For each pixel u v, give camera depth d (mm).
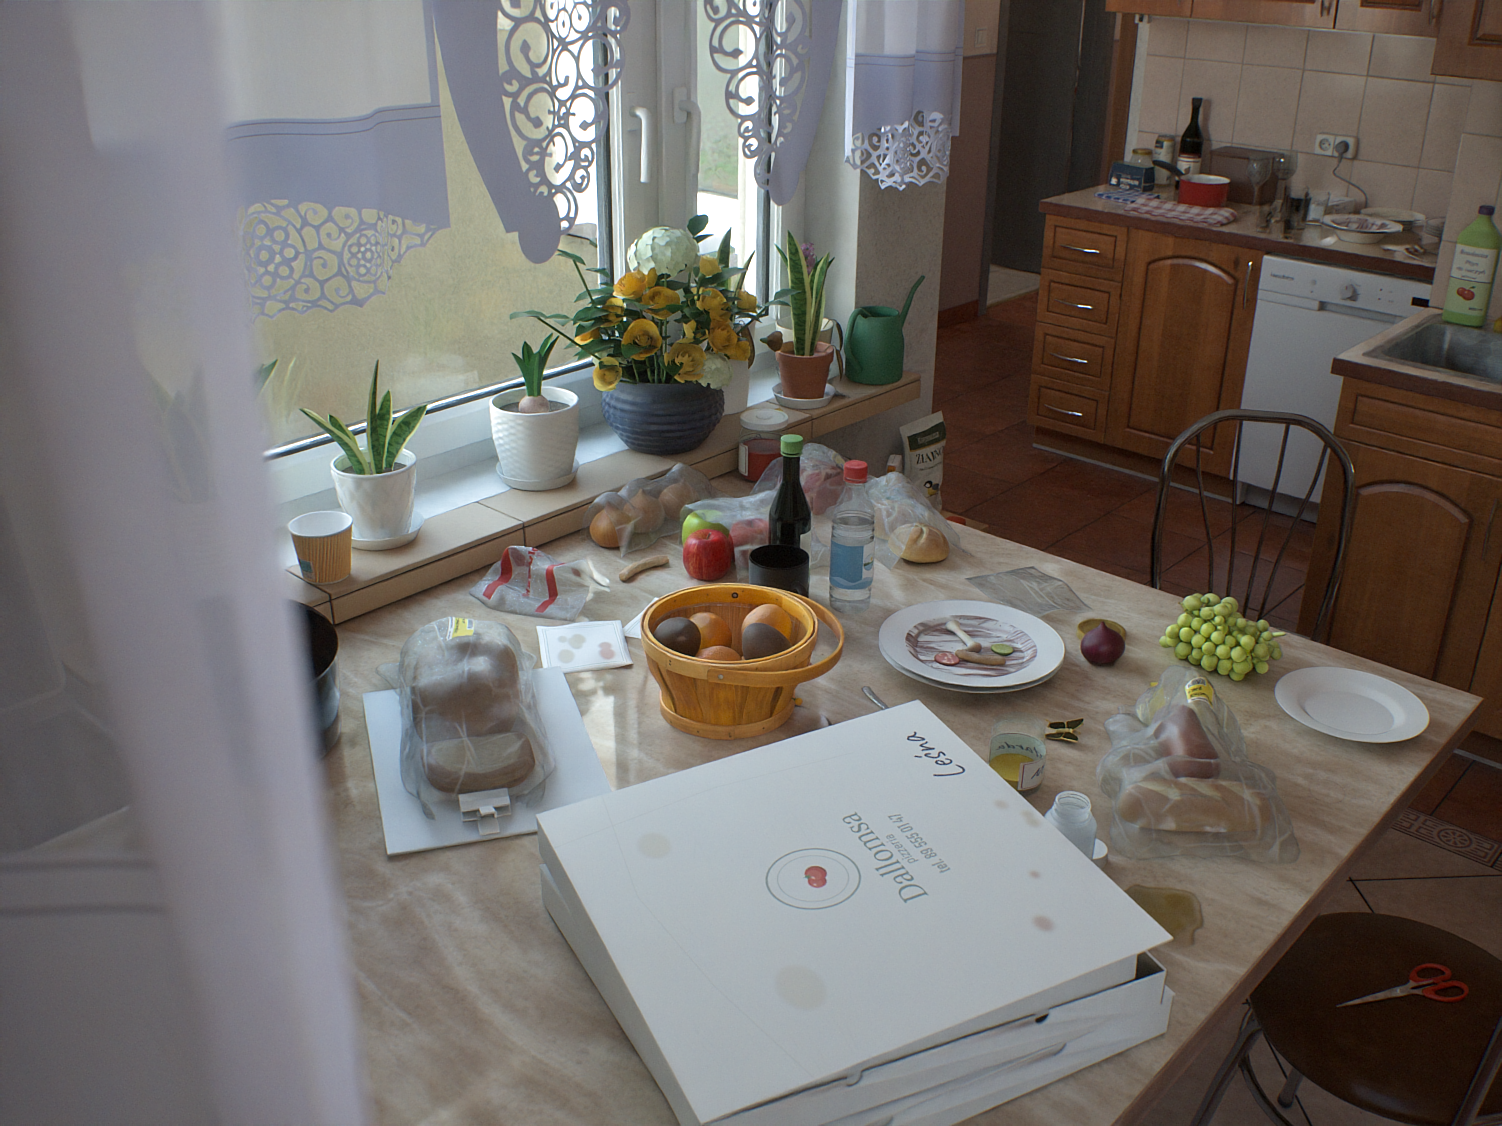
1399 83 4317
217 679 186
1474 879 2815
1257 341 4264
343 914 1465
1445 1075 1724
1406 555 3114
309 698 1666
